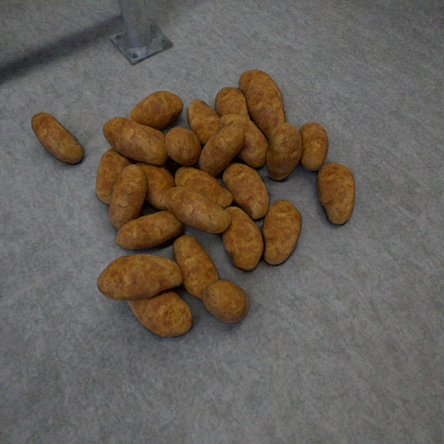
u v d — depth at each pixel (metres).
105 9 0.742
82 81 0.650
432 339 0.462
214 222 0.449
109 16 0.732
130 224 0.459
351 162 0.582
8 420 0.415
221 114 0.581
